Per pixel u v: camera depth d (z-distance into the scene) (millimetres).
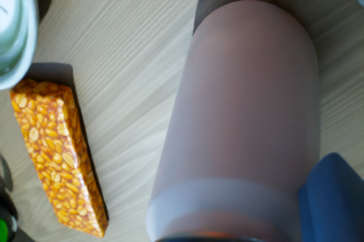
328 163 61
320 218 51
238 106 80
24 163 234
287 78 90
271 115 78
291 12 124
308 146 80
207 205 68
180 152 78
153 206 77
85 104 180
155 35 145
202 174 69
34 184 248
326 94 141
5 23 149
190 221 68
